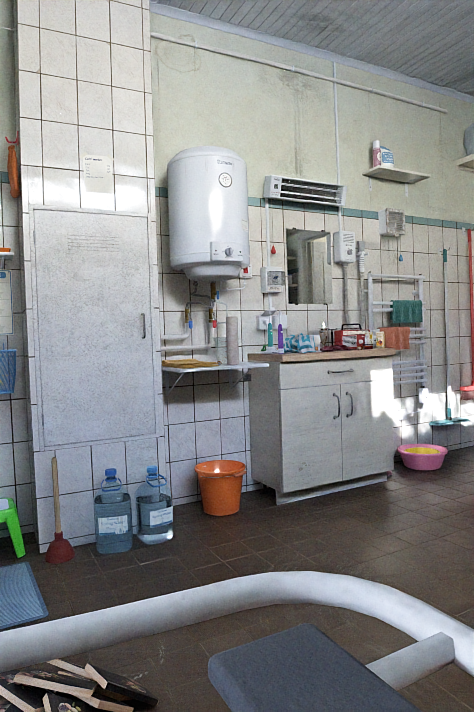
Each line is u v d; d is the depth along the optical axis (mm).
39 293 2139
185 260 2402
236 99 2877
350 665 85
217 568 1978
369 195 3350
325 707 75
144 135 2344
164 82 2675
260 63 2947
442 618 102
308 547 2145
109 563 2049
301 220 3097
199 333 2795
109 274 2276
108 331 2279
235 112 2876
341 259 3145
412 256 3541
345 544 2159
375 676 82
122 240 2301
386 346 3300
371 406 2921
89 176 2230
